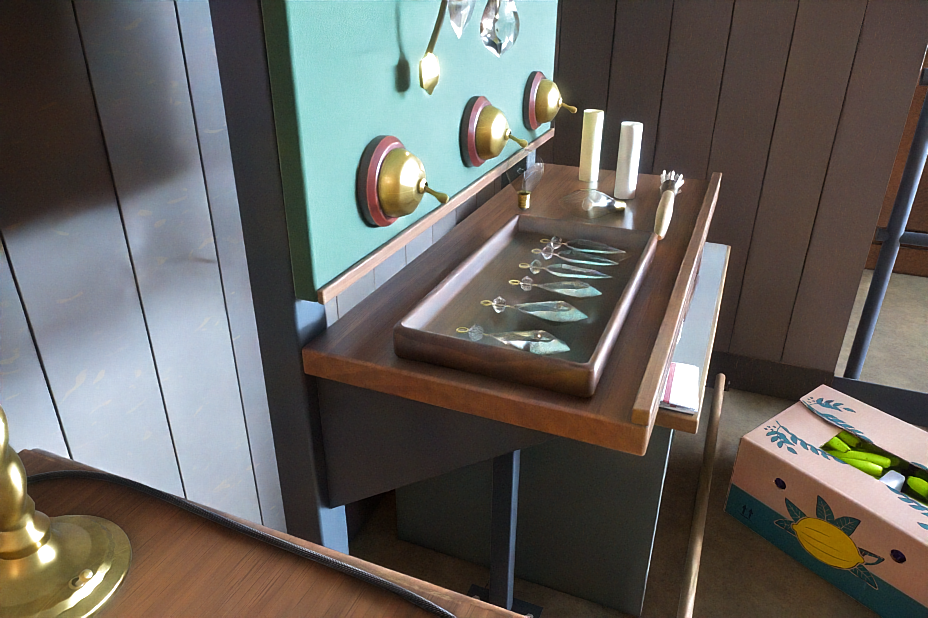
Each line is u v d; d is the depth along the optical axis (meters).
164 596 0.484
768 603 1.445
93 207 0.806
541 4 0.848
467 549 1.526
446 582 1.492
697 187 0.899
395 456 0.551
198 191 0.958
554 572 1.452
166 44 0.862
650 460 1.243
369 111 0.515
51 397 0.802
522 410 0.462
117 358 0.877
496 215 0.796
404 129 0.571
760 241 1.963
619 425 0.437
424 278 0.635
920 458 1.515
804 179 1.852
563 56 1.963
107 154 0.813
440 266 0.660
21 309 0.744
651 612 1.424
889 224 1.836
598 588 1.422
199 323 1.006
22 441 0.773
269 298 0.510
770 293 2.012
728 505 1.672
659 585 1.486
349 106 0.488
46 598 0.458
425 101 0.598
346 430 0.560
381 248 0.561
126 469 0.924
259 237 0.489
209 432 1.069
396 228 0.590
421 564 1.537
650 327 0.550
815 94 1.760
